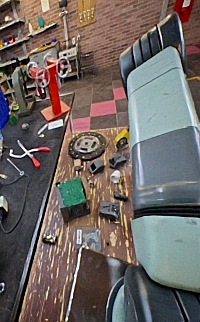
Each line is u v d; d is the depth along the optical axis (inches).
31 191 35.06
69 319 10.89
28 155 45.04
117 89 123.55
